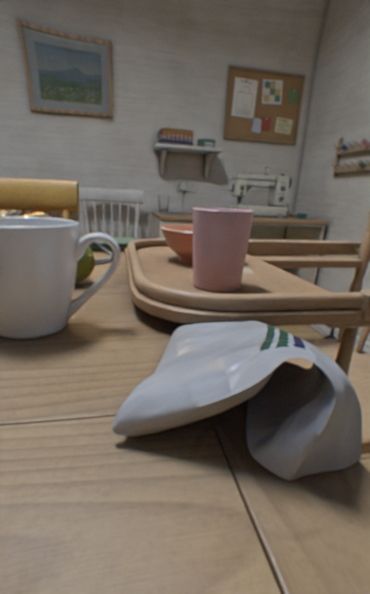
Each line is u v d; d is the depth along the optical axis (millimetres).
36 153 2203
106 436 178
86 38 2040
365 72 1908
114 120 2231
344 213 2097
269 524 134
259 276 440
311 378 223
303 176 2547
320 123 2319
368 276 1907
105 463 161
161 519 134
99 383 227
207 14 2143
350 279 2055
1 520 131
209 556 121
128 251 534
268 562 121
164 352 262
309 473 158
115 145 2282
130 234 2495
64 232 267
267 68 2311
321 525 135
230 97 2317
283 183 2250
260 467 163
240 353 171
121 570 115
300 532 132
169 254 574
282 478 157
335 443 157
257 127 2416
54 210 978
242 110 2360
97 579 113
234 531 131
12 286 258
